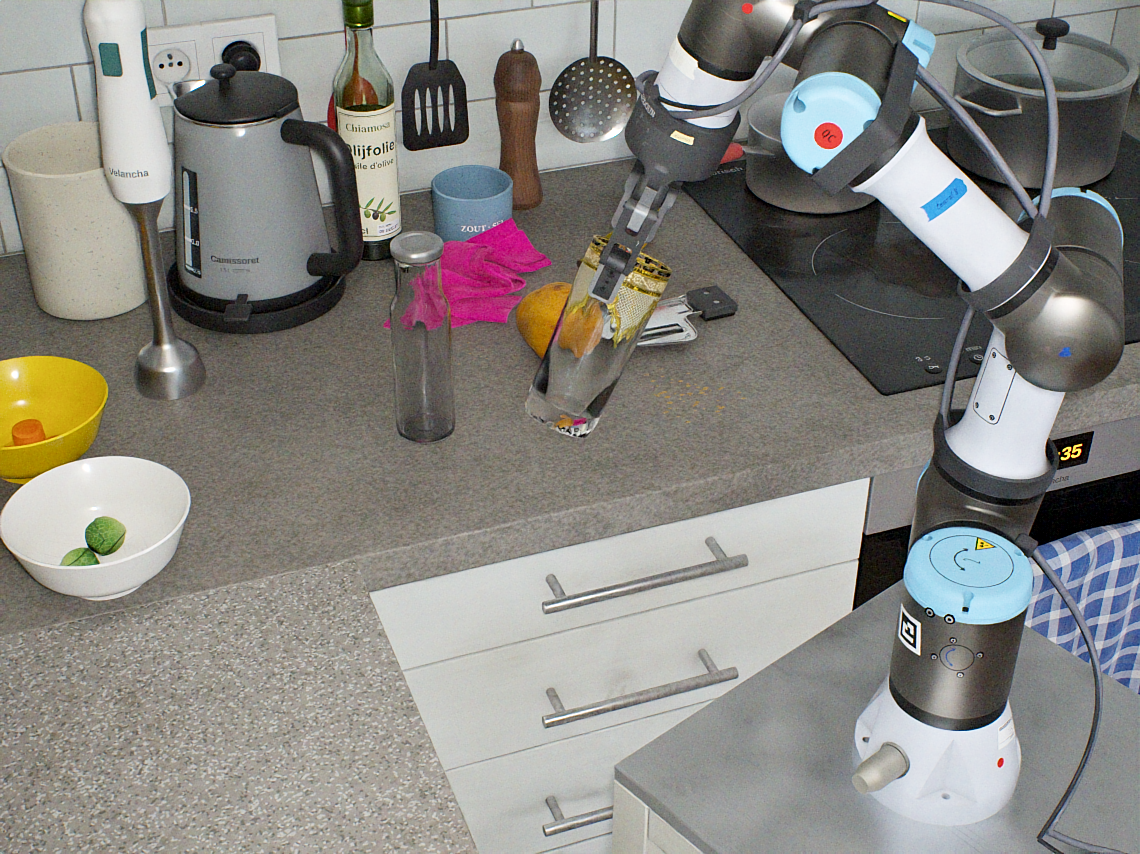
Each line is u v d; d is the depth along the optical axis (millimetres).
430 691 1530
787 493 1489
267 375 1578
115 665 1243
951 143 1975
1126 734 1332
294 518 1394
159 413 1523
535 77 1792
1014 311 1065
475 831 1657
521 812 1666
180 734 1184
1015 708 1355
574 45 1876
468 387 1564
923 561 1186
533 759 1630
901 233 1821
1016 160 1898
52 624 1281
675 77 1159
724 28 1121
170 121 1754
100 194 1587
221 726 1191
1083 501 1719
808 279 1734
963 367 1593
